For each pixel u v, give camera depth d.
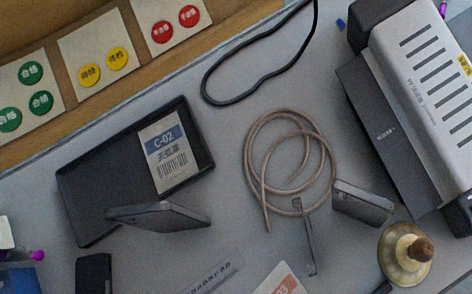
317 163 0.612
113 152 0.620
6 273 0.544
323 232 0.588
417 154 0.565
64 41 0.429
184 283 0.576
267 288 0.571
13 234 0.598
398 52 0.553
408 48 0.554
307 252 0.582
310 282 0.573
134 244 0.591
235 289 0.573
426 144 0.548
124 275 0.581
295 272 0.576
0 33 0.408
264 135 0.624
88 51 0.426
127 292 0.575
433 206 0.547
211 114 0.634
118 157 0.618
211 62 0.655
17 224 0.601
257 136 0.624
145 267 0.583
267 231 0.585
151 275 0.580
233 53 0.653
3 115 0.410
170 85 0.647
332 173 0.602
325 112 0.631
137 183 0.608
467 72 0.543
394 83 0.564
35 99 0.413
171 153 0.616
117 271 0.582
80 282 0.559
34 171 0.619
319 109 0.632
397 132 0.573
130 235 0.594
